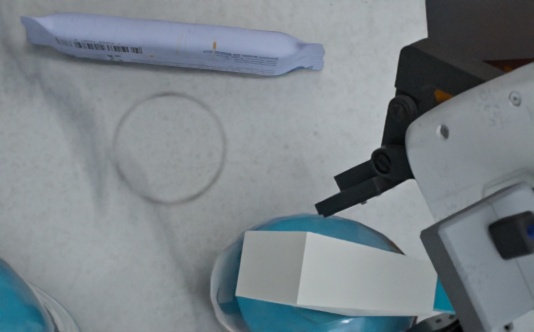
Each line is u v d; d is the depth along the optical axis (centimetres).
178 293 73.8
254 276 50.0
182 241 74.2
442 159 49.5
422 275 48.8
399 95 52.9
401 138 53.3
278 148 75.1
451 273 41.7
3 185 74.5
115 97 75.3
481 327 41.5
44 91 75.3
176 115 75.3
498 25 148.5
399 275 48.8
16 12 75.9
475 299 41.3
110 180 74.7
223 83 75.6
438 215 50.5
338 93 75.6
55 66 75.5
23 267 73.9
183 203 74.5
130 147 74.9
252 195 74.7
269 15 76.2
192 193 74.6
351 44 76.1
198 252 74.2
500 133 47.4
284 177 74.9
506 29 151.0
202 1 76.2
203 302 73.8
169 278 73.9
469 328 42.2
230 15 76.2
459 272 41.4
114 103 75.3
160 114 75.3
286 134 75.2
